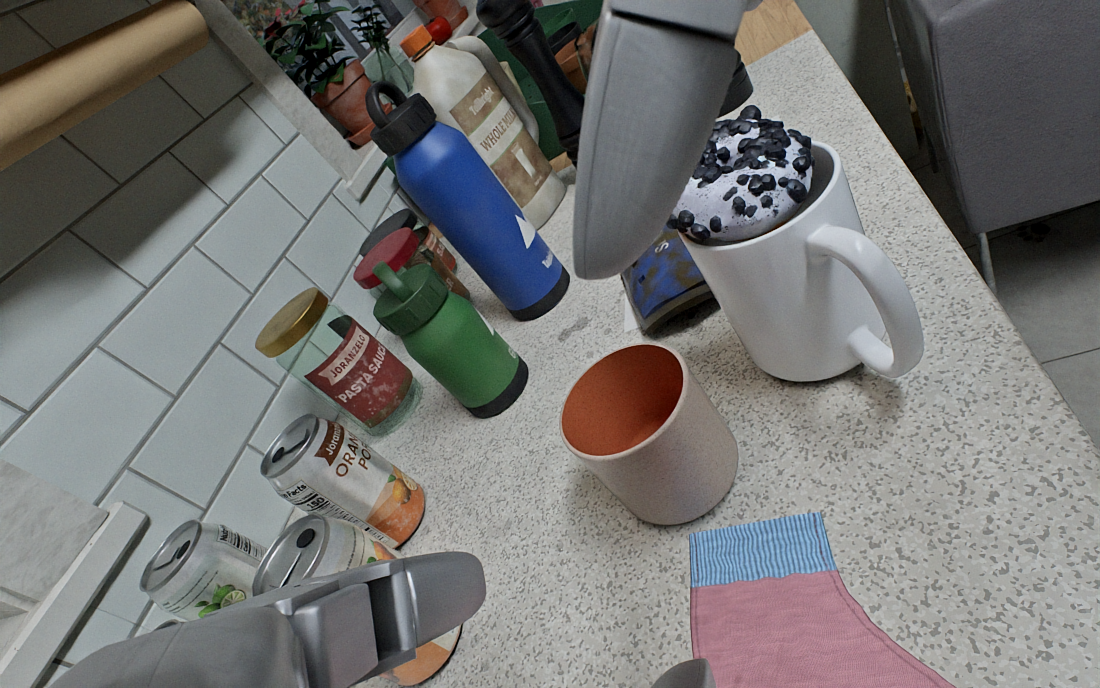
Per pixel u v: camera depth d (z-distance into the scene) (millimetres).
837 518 289
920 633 239
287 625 102
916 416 300
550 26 1142
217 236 641
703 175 281
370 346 568
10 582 407
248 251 669
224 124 700
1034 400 273
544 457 441
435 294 453
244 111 733
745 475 334
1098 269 1227
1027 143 951
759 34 732
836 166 278
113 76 479
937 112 981
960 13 854
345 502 424
